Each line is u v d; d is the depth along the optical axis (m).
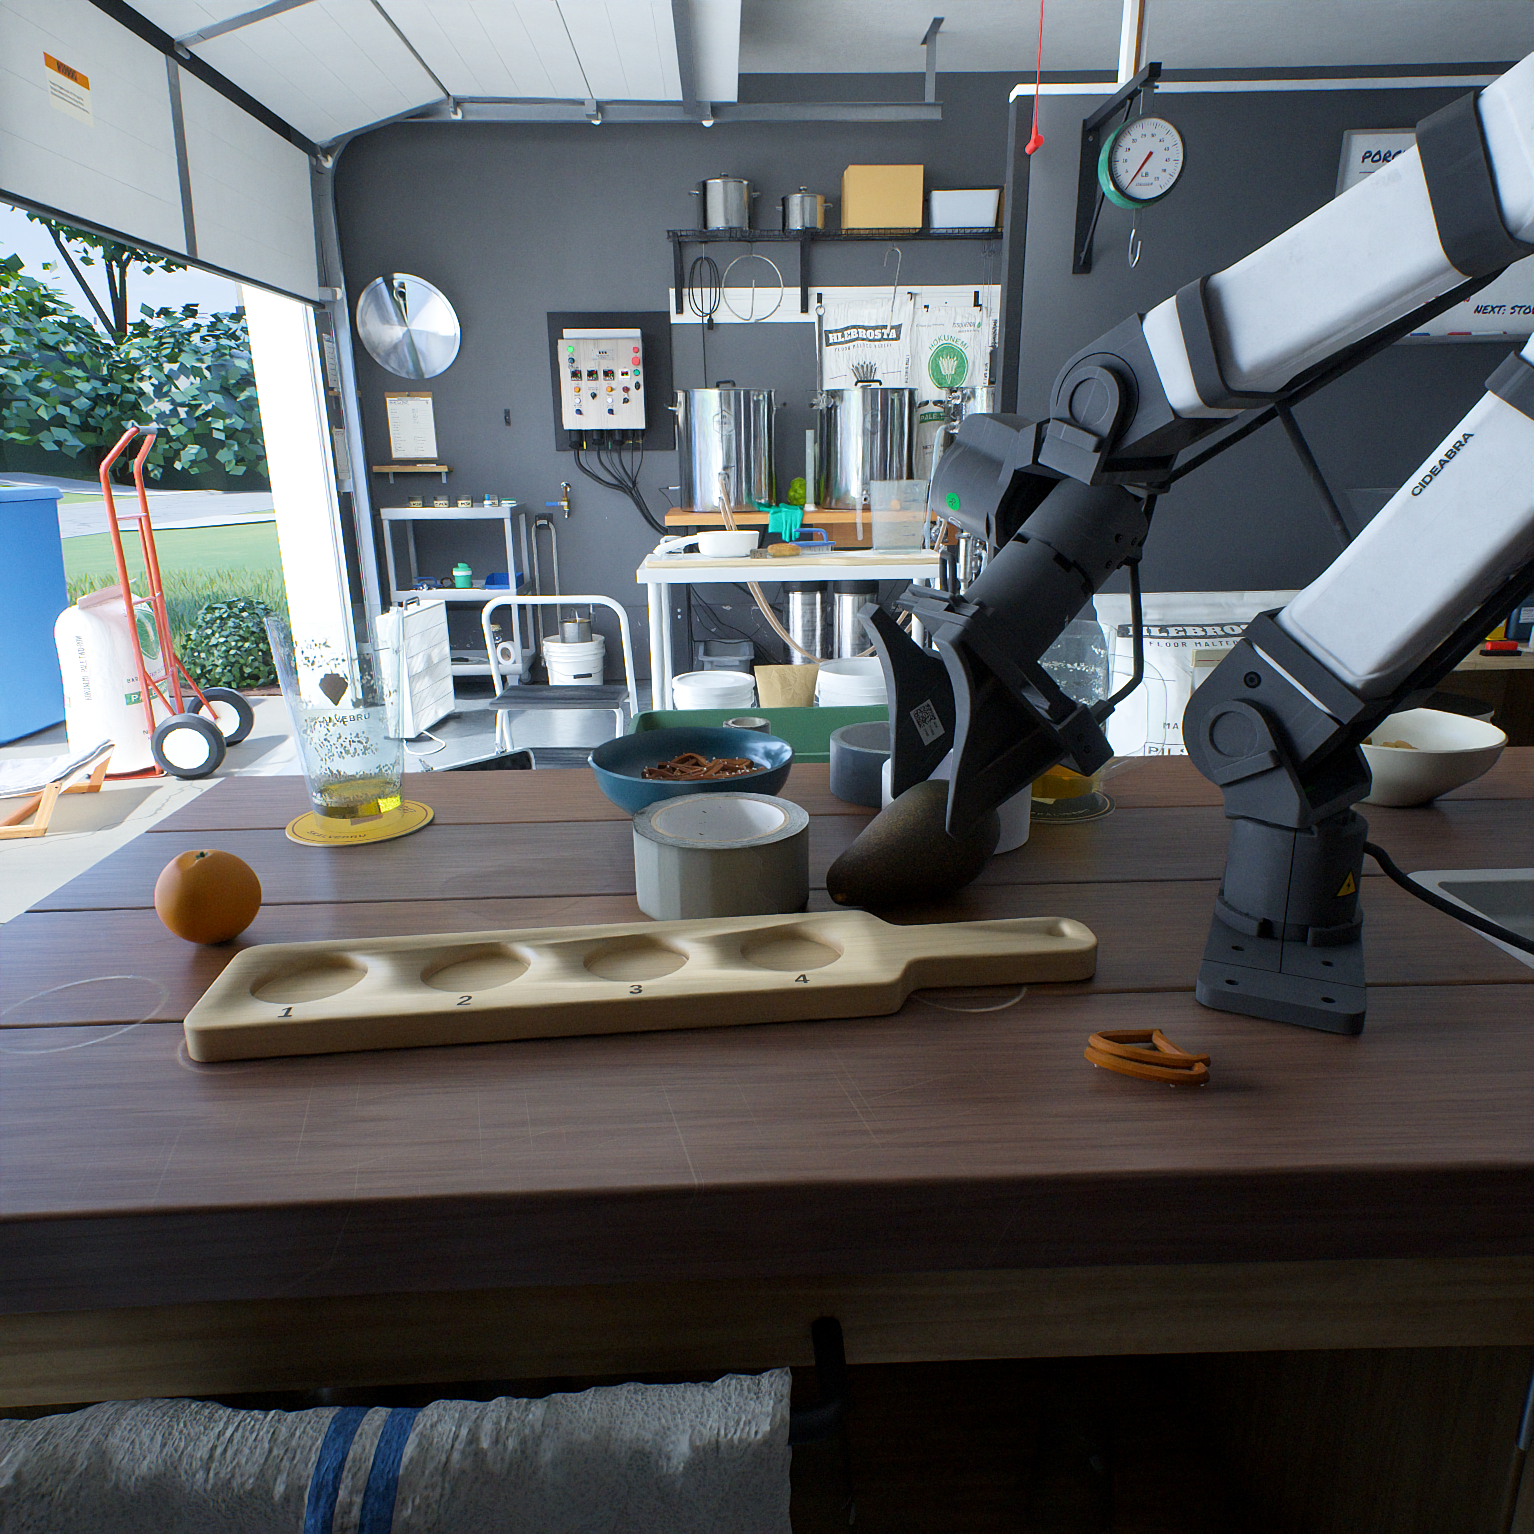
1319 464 2.780
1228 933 0.570
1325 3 4.433
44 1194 0.404
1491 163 0.438
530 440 5.507
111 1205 0.397
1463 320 2.684
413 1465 0.382
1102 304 2.653
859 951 0.542
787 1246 0.408
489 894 0.663
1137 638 0.658
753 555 3.233
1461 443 0.466
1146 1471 0.772
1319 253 0.492
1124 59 3.268
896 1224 0.407
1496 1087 0.457
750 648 5.426
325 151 4.649
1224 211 2.605
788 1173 0.407
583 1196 0.399
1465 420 0.465
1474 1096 0.451
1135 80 2.238
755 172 5.204
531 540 5.646
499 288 5.305
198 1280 0.403
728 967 0.527
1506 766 0.890
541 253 5.269
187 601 9.031
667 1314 0.439
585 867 0.703
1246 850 0.566
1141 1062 0.469
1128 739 2.675
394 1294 0.431
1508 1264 0.446
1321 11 4.514
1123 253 2.622
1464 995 0.531
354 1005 0.497
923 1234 0.409
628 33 3.806
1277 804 0.537
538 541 5.649
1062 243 2.611
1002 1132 0.429
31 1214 0.394
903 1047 0.490
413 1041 0.493
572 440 5.342
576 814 0.805
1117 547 0.612
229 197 3.843
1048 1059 0.479
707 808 0.681
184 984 0.558
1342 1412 0.607
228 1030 0.482
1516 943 0.540
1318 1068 0.471
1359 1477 0.593
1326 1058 0.478
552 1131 0.433
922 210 5.277
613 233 5.255
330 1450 0.385
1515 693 2.906
